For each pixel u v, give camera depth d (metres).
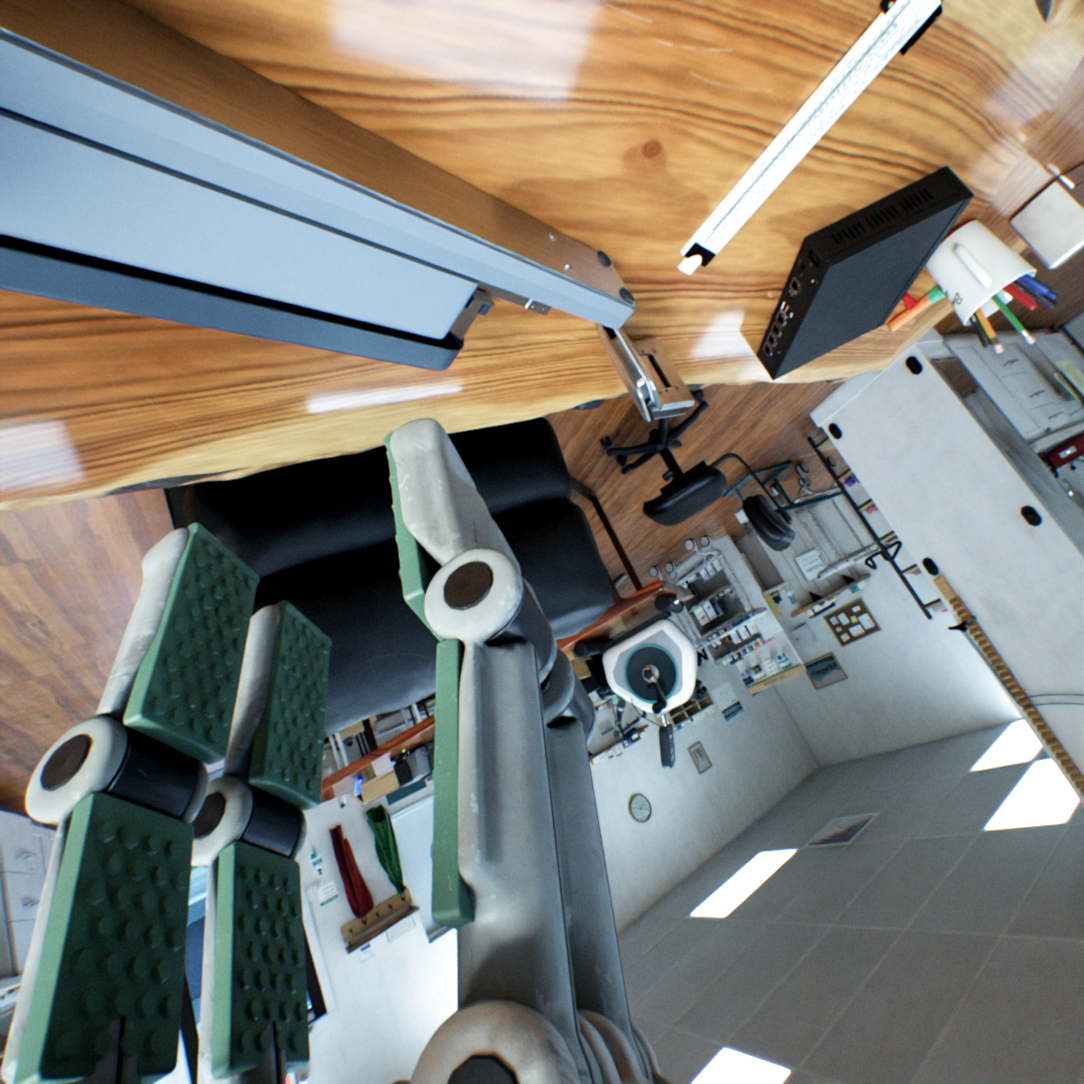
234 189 0.249
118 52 0.207
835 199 0.556
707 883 6.092
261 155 0.238
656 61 0.350
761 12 0.354
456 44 0.292
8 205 0.217
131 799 0.091
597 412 2.390
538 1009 0.056
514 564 0.086
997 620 3.148
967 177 0.633
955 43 0.451
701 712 7.445
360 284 0.319
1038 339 4.230
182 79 0.223
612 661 2.490
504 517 0.763
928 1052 2.626
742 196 0.484
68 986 0.069
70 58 0.190
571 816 0.095
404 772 2.925
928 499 3.305
